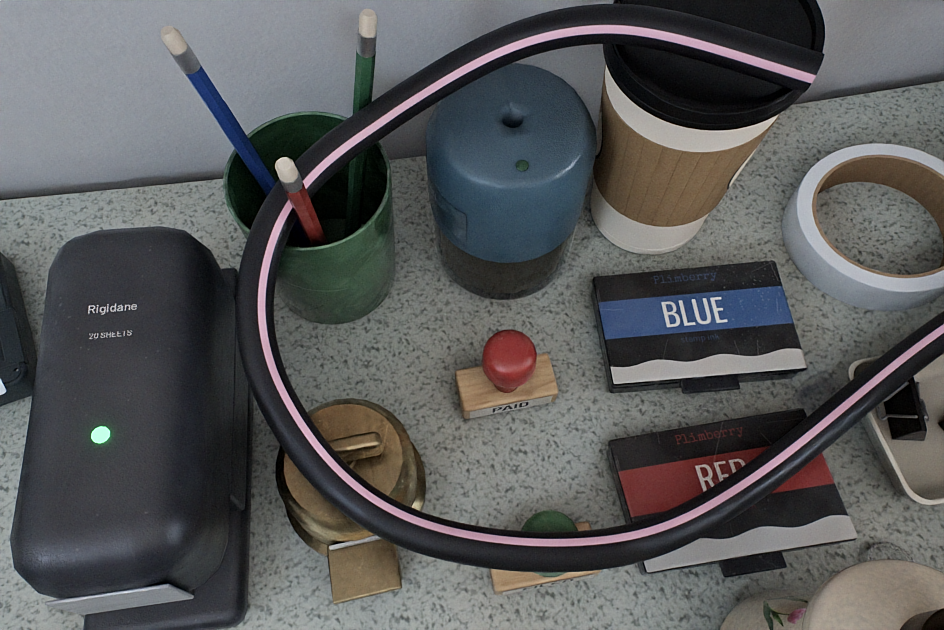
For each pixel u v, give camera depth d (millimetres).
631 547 357
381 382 464
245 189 432
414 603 416
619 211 464
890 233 505
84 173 525
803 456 406
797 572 423
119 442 339
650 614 414
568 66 500
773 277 472
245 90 478
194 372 362
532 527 370
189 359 362
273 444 449
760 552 409
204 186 519
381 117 381
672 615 414
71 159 512
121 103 476
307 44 454
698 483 422
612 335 456
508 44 375
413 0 438
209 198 515
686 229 474
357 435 372
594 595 418
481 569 422
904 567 304
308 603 416
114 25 428
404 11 444
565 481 441
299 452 352
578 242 503
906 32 528
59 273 374
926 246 501
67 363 354
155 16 426
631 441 431
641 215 455
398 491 385
